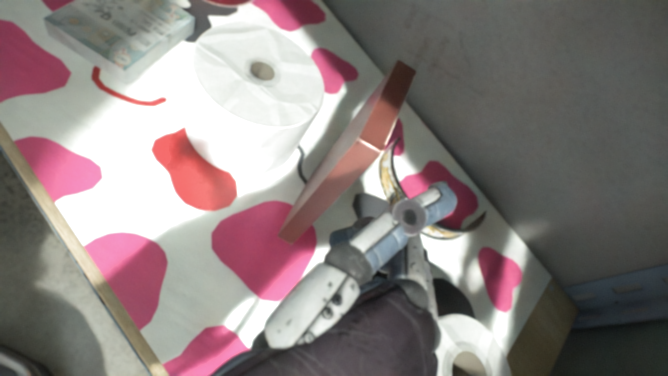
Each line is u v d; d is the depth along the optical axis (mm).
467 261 406
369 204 384
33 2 327
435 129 488
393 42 472
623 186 365
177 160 318
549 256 457
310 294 116
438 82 454
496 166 451
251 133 277
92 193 279
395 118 217
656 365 346
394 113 213
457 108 452
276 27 443
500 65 393
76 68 317
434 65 447
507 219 475
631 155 348
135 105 324
